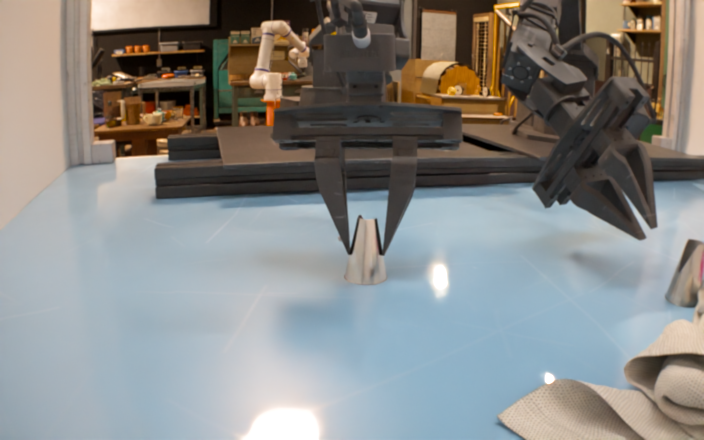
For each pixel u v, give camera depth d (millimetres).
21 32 604
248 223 591
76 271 443
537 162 815
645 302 406
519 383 302
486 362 326
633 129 534
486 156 759
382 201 692
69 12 828
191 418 264
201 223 587
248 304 399
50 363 300
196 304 395
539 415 266
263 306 396
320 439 254
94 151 910
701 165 920
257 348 338
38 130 705
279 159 698
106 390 280
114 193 711
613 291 428
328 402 285
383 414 276
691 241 402
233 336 351
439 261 493
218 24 8338
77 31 849
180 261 477
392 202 432
